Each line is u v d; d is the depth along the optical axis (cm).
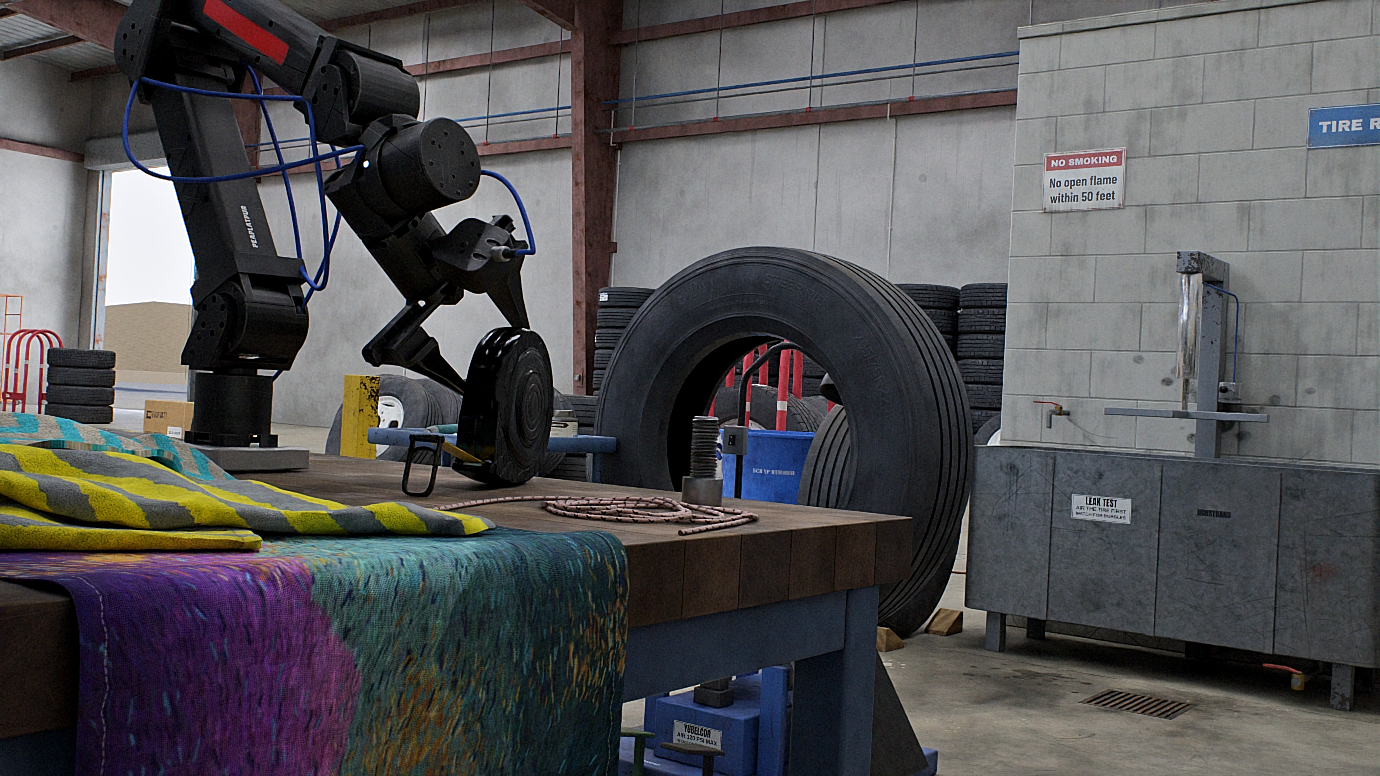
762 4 1852.7
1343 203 501.8
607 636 66.8
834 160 1772.5
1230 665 509.9
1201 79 535.2
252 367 107.6
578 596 65.0
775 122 1809.4
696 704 314.7
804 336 311.9
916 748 319.8
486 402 100.8
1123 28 555.2
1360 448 495.2
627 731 300.2
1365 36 499.4
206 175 107.6
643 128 1918.2
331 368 2394.6
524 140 2061.7
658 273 1947.0
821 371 1653.3
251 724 50.0
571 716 64.7
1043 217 573.3
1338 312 501.5
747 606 78.5
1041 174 574.6
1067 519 492.6
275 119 2523.5
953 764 347.2
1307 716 427.0
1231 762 364.1
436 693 57.6
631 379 341.6
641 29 1959.3
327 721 52.7
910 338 300.7
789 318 314.0
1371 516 431.5
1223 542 458.8
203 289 106.1
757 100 1851.7
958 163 1663.1
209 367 105.3
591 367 1991.6
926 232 1686.4
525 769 62.0
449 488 99.8
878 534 91.3
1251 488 454.0
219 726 48.8
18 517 55.0
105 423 2090.1
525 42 2129.5
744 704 317.3
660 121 1955.4
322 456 131.4
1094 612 485.2
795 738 92.3
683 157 1926.9
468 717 59.0
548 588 63.2
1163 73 544.5
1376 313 493.6
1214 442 518.3
